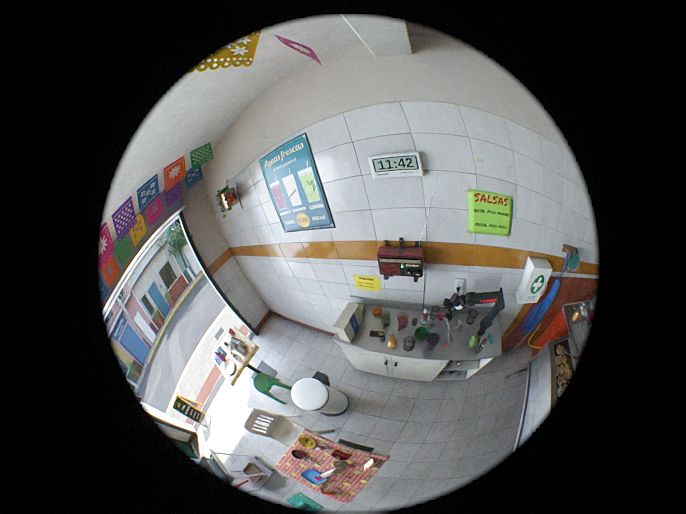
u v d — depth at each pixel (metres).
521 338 0.812
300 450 0.442
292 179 0.951
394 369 1.250
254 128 0.735
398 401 1.243
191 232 1.415
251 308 2.516
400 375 1.331
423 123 0.463
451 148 0.487
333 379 1.688
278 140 0.785
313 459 0.362
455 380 1.174
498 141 0.280
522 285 0.573
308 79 0.390
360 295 1.412
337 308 1.706
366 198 0.867
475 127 0.318
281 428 0.800
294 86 0.439
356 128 0.612
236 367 1.205
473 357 0.707
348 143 0.687
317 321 2.165
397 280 1.142
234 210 1.442
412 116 0.459
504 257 0.643
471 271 0.831
